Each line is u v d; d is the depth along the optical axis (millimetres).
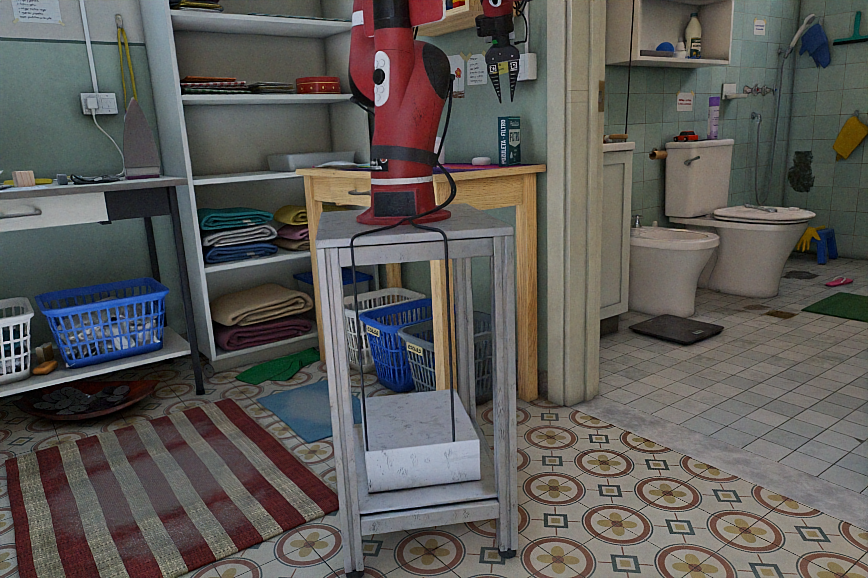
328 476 1747
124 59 2479
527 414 2071
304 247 2751
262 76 2791
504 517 1351
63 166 2417
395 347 2448
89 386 2374
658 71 3341
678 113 3506
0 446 2016
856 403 2042
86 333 2192
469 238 1209
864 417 1945
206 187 2727
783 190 4360
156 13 2311
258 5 2730
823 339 2639
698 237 3053
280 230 2868
